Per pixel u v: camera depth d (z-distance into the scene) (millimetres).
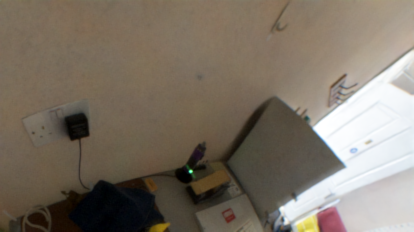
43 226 470
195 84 202
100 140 350
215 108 278
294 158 166
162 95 245
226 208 468
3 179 340
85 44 105
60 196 527
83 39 93
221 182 401
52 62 126
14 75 120
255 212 480
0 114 181
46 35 69
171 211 482
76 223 441
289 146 167
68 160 381
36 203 507
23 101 181
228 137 428
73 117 240
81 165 418
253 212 463
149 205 457
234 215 457
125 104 261
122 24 69
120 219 436
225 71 132
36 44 79
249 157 402
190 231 458
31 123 229
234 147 509
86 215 447
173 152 480
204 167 532
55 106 218
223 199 498
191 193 483
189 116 318
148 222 439
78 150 359
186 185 517
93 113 267
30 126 234
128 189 480
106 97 234
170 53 125
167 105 276
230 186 520
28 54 92
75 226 467
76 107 233
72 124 238
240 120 317
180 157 520
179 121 336
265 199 392
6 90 141
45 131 261
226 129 378
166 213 480
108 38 97
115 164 464
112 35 91
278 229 445
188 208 485
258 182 405
